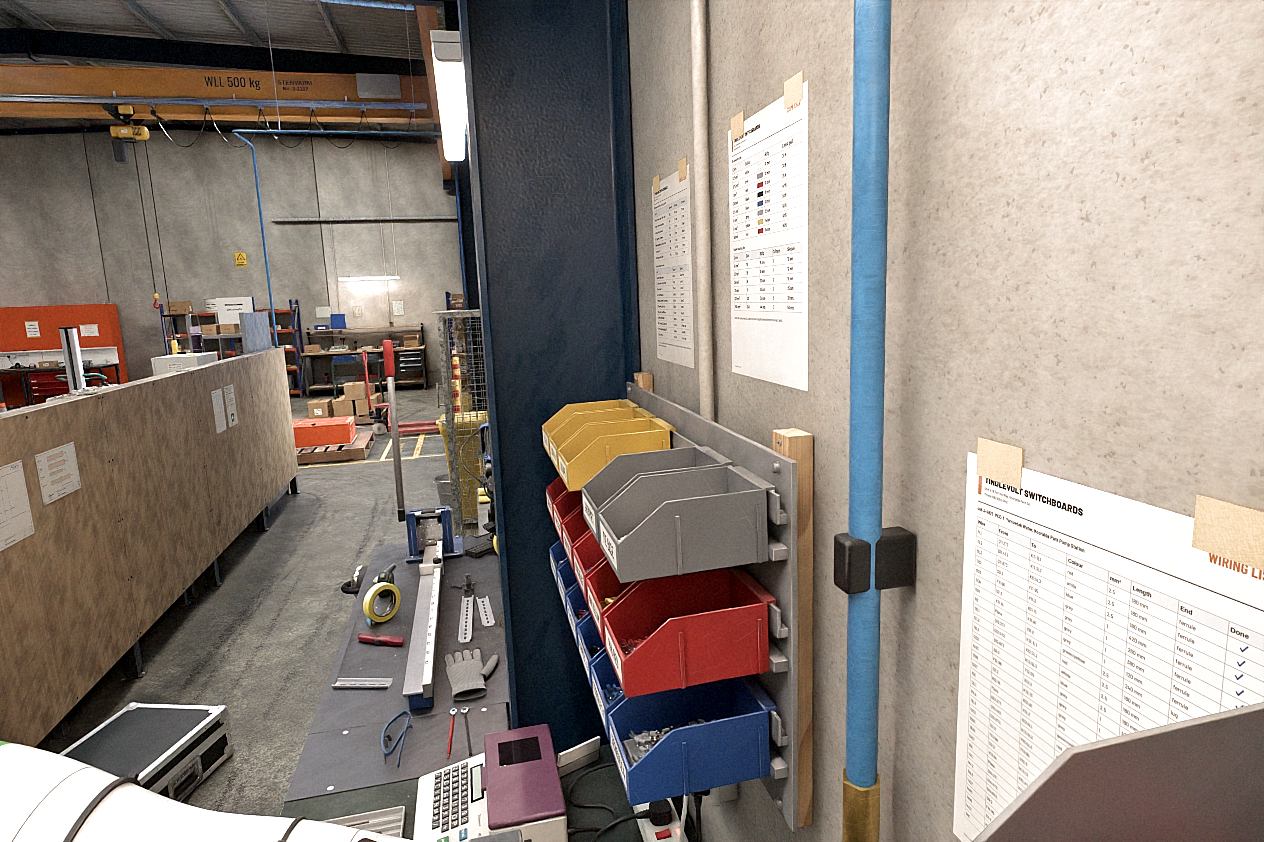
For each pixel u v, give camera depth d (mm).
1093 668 406
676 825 1191
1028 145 425
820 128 661
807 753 773
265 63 9863
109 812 544
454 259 15672
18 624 2689
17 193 13656
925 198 521
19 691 2666
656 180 1202
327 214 14953
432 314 15739
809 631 750
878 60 494
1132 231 363
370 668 1826
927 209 520
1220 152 319
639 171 1312
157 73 9245
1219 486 331
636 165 1330
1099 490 394
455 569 2480
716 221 943
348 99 9800
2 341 13570
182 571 4193
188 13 9010
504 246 1392
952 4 479
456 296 12978
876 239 513
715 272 962
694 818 1278
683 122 1045
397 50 10315
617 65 1349
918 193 529
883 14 489
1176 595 354
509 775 1243
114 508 3465
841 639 696
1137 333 365
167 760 2617
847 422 653
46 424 2964
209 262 14582
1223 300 323
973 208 474
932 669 556
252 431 5733
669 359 1208
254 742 3042
